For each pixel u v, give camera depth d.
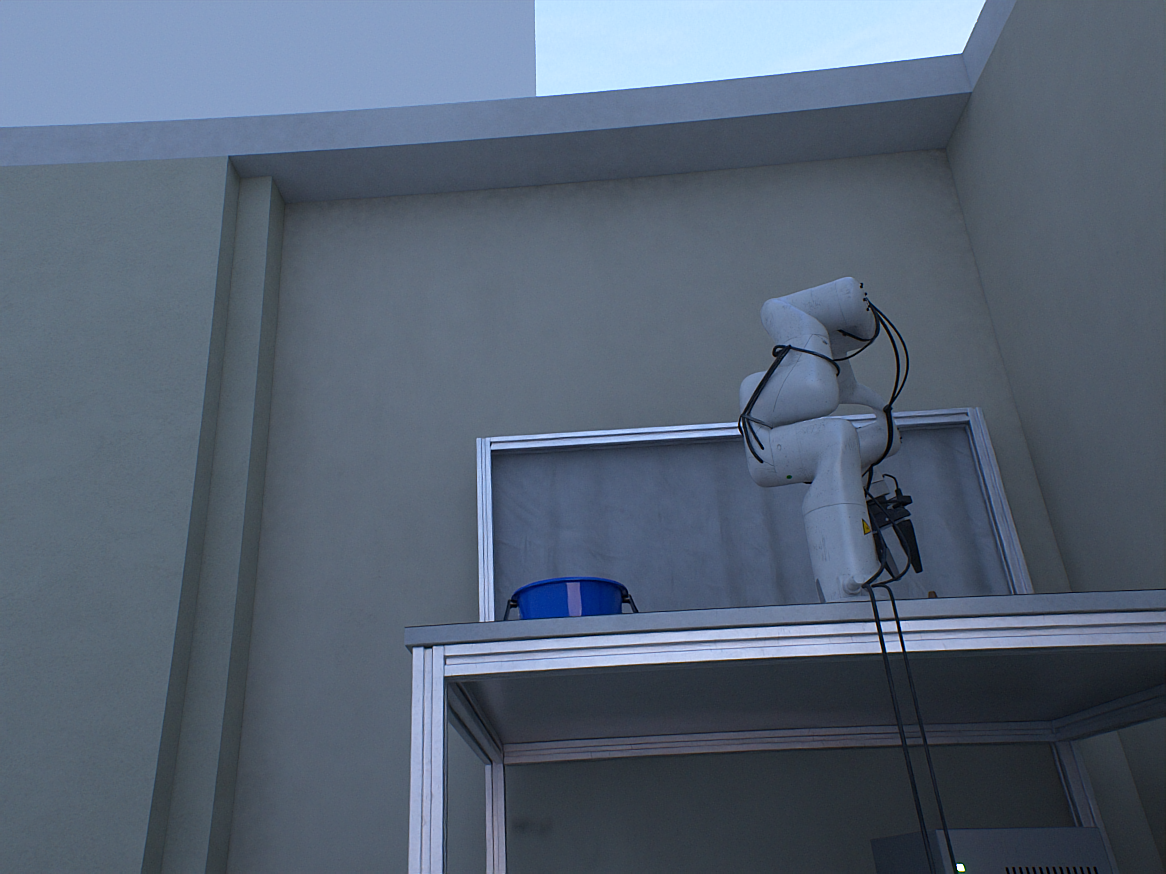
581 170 3.109
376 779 2.418
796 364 1.558
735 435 2.625
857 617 1.335
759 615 1.340
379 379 2.893
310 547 2.682
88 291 2.797
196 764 2.334
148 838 2.190
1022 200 2.639
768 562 2.520
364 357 2.928
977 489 2.596
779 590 2.490
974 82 2.900
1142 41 2.112
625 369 2.861
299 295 3.034
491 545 2.513
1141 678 1.807
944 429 2.676
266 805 2.410
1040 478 2.632
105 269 2.826
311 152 2.981
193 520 2.510
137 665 2.339
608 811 2.357
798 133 3.018
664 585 2.510
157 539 2.470
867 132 3.037
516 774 2.404
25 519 2.513
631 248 3.040
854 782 2.357
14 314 2.776
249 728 2.489
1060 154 2.440
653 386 2.832
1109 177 2.240
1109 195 2.242
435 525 2.688
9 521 2.513
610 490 2.634
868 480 1.900
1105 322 2.281
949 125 3.037
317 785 2.421
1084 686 1.872
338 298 3.022
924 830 1.159
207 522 2.590
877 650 1.326
